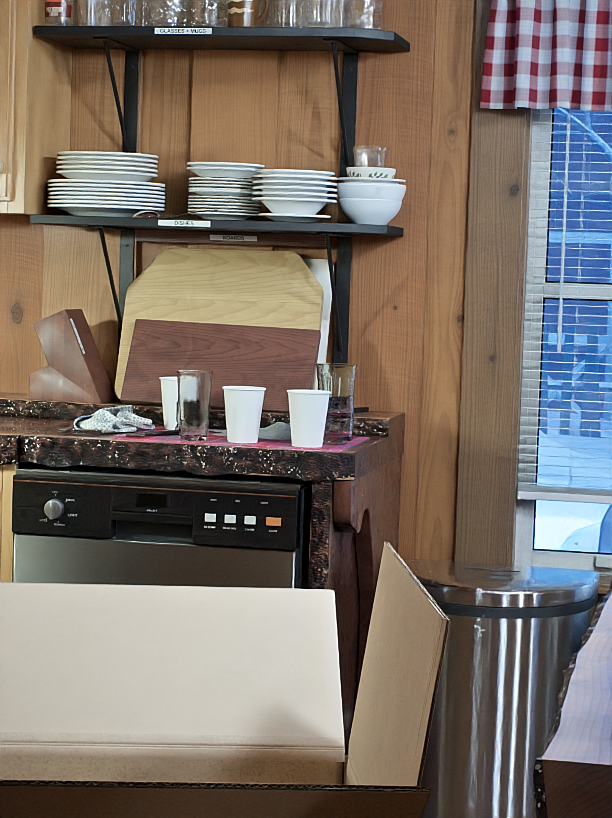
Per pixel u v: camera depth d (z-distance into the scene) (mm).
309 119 4512
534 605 4040
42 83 4419
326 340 4453
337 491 3911
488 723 4049
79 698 2769
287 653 2861
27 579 4021
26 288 4685
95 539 3984
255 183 4318
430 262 4473
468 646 4047
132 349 4471
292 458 3907
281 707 2781
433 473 4503
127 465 3991
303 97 4511
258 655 2854
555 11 4260
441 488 4501
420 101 4436
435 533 4511
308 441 3947
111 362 4633
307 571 4007
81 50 4599
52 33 4325
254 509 3902
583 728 1605
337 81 4323
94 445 3999
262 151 4522
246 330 4439
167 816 1916
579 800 1495
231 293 4495
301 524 3942
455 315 4468
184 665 2830
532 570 4248
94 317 4635
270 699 2791
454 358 4475
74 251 4635
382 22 4443
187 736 2729
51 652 2832
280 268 4488
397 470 4444
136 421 4213
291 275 4478
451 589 4051
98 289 4628
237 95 4526
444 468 4497
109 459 3996
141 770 2715
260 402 4004
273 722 2759
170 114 4581
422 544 4519
